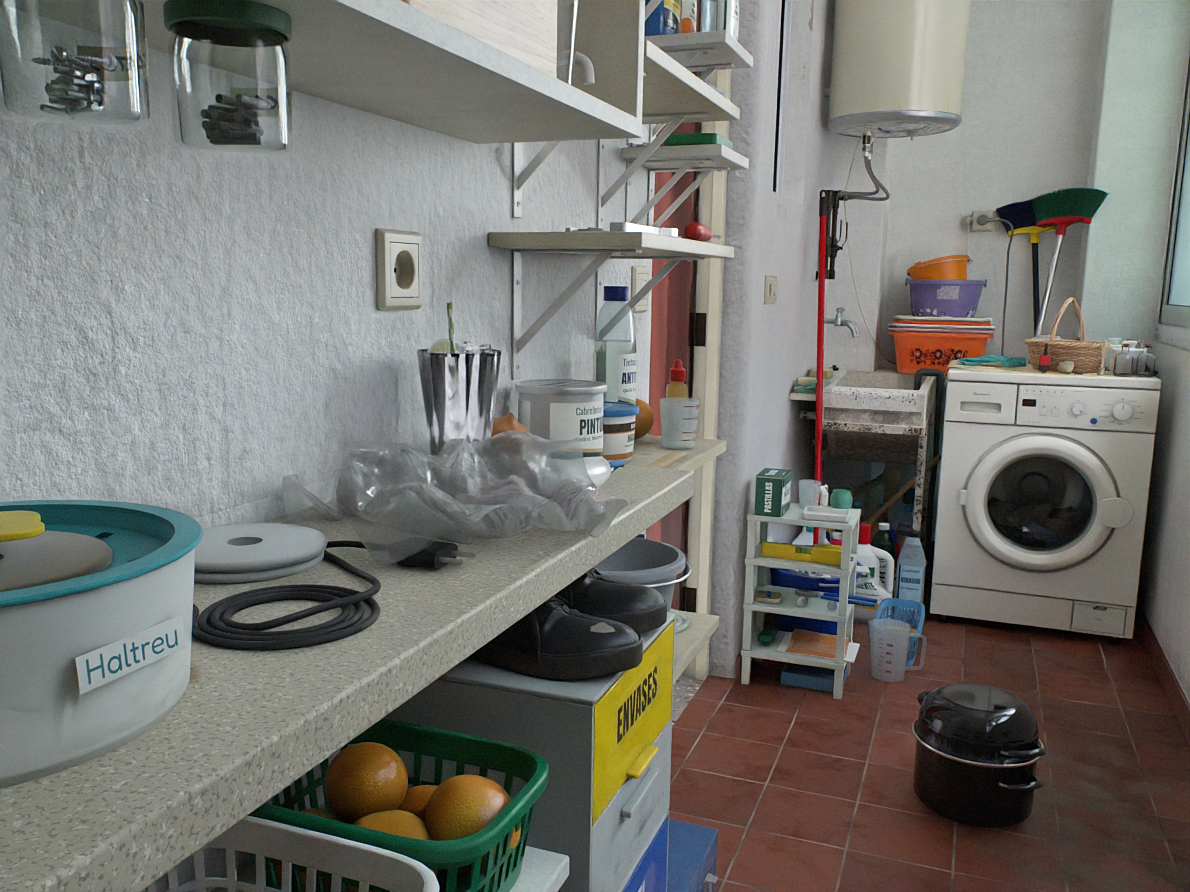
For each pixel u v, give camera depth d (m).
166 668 0.473
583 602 1.081
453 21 0.756
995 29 3.825
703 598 2.811
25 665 0.409
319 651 0.573
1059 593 3.206
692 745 2.447
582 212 1.514
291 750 0.479
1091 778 2.322
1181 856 2.012
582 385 1.289
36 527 0.471
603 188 1.576
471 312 1.207
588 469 0.997
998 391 3.177
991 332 3.733
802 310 3.459
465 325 1.195
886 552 3.334
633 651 0.963
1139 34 3.466
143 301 0.734
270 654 0.567
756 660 2.991
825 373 3.574
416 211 1.074
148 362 0.742
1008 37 3.813
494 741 0.905
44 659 0.413
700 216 2.665
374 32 0.661
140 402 0.738
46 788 0.417
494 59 0.776
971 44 3.861
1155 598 3.130
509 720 0.954
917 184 4.004
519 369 1.335
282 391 0.888
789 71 3.268
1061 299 3.878
